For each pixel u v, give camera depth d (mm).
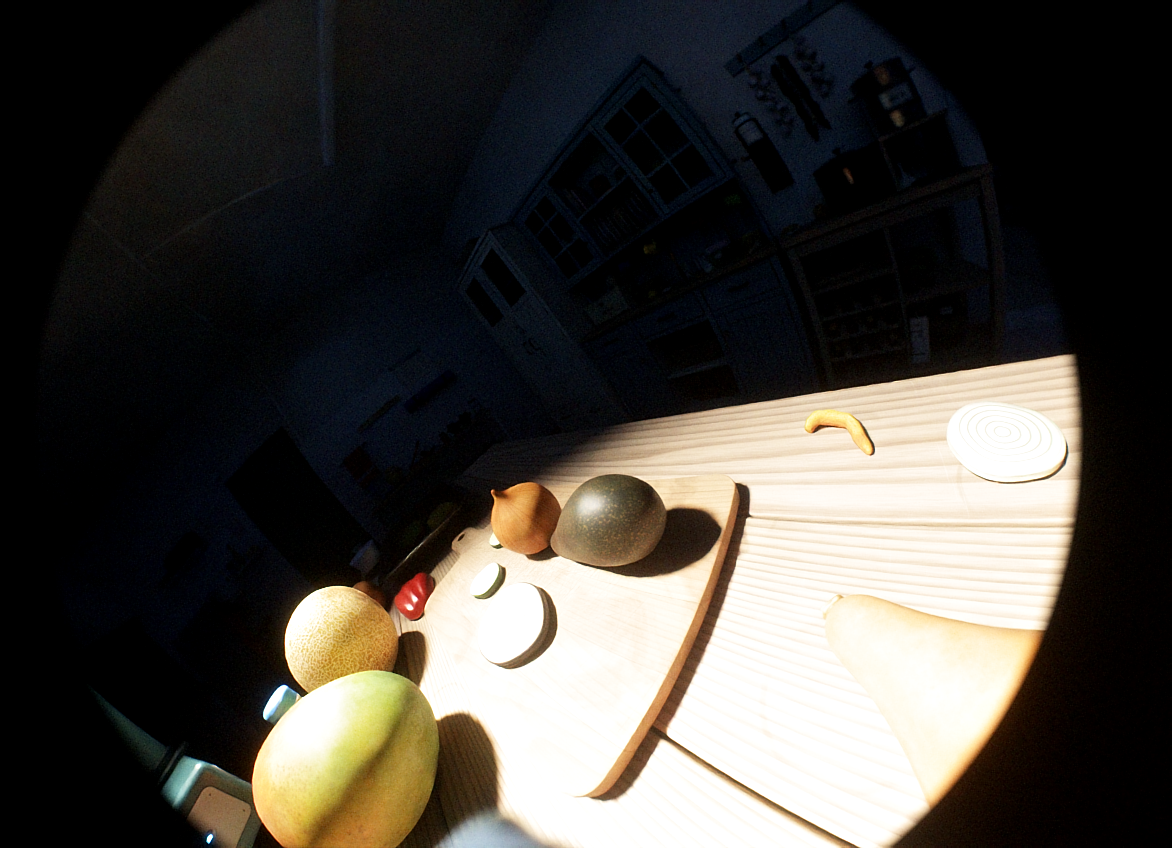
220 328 1201
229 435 1595
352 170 1112
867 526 97
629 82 698
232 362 1575
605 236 1587
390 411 2554
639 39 584
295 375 2014
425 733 108
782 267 871
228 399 1595
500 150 1593
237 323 1340
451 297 2954
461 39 608
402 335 2644
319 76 419
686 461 272
